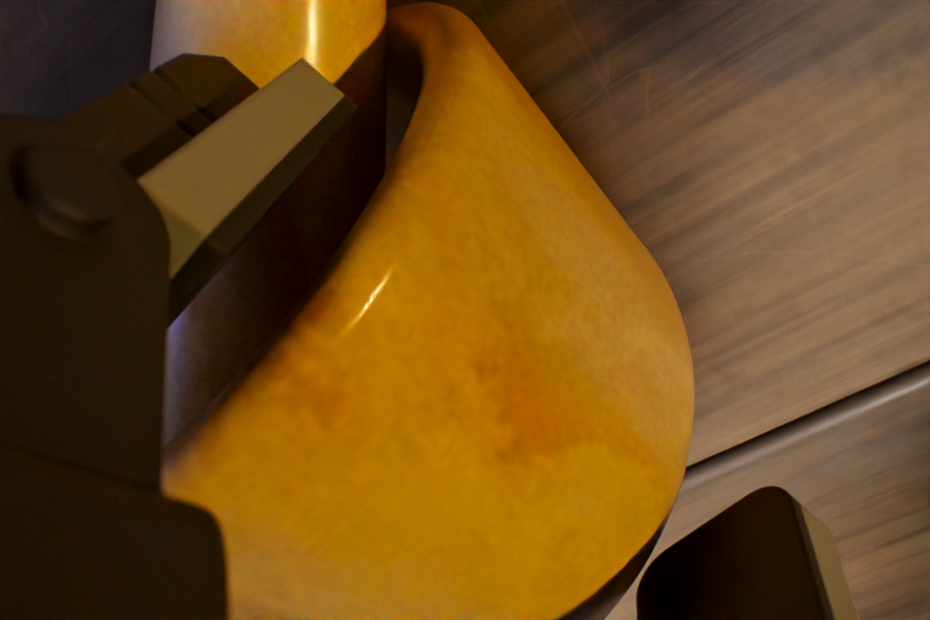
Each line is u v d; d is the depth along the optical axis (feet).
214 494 0.236
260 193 0.203
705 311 0.513
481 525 0.272
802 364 0.534
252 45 0.301
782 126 0.446
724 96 0.438
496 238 0.263
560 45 0.426
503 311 0.264
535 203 0.281
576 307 0.287
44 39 0.431
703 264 0.495
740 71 0.430
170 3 0.310
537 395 0.274
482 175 0.263
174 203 0.178
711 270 0.497
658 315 0.329
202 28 0.303
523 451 0.273
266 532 0.247
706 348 0.529
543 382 0.275
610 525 0.299
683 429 0.330
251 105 0.227
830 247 0.486
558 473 0.283
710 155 0.457
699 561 0.332
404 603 0.275
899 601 0.662
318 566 0.259
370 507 0.254
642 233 0.485
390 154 0.429
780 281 0.500
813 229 0.480
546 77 0.435
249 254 0.317
